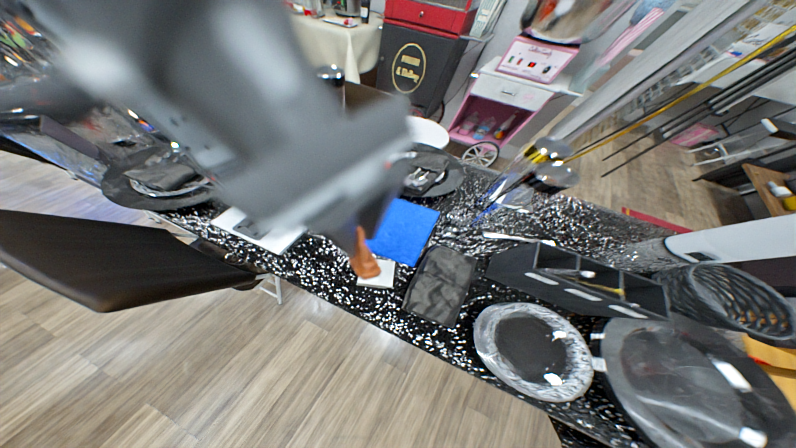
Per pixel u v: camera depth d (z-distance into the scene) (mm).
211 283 391
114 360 812
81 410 728
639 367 292
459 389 856
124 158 421
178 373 807
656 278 380
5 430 687
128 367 804
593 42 1031
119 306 253
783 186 1456
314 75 52
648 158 1996
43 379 764
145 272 340
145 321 893
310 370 848
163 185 382
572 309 336
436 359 909
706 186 1819
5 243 282
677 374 291
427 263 343
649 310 266
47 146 447
